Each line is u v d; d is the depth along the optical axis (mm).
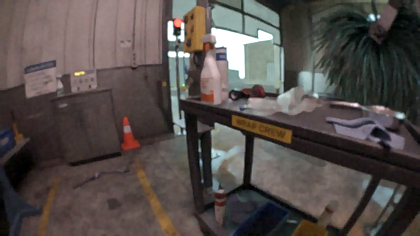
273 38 4003
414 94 460
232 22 2995
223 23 2857
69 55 1382
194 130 624
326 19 956
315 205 906
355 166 164
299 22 4435
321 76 4334
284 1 3451
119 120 2063
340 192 956
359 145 159
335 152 192
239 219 710
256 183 1289
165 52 2287
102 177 1268
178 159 1753
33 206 494
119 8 1665
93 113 1423
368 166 145
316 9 3761
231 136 2428
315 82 4558
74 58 1445
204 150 1155
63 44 1274
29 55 916
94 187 1092
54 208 660
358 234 509
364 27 803
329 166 1368
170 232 787
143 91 2234
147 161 1679
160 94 2263
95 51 1630
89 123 1404
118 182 1238
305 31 4368
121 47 1866
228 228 657
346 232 414
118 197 1039
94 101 1411
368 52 823
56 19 1072
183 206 1036
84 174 1249
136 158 1731
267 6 3605
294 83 5232
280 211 635
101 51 1688
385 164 122
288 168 1465
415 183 71
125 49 1912
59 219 588
